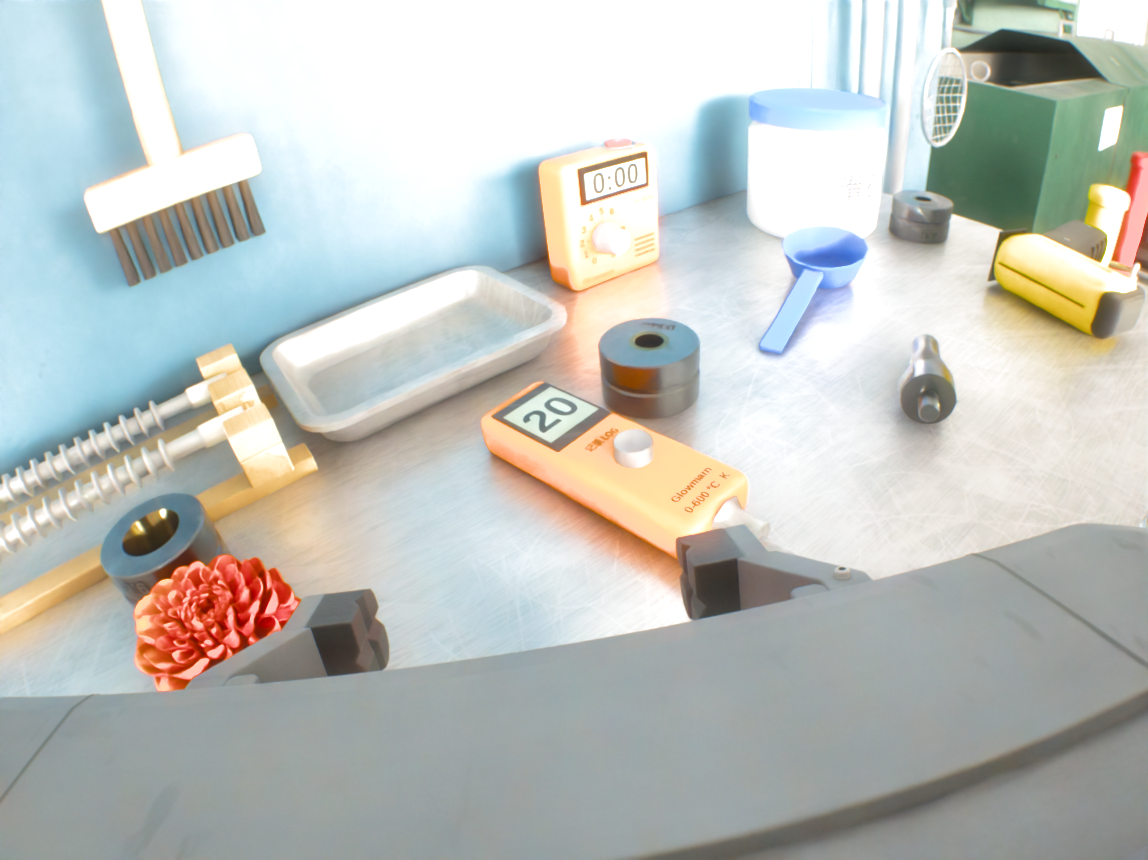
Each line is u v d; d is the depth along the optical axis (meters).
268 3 0.292
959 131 0.974
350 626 0.116
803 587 0.100
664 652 0.077
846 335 0.366
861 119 0.414
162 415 0.306
